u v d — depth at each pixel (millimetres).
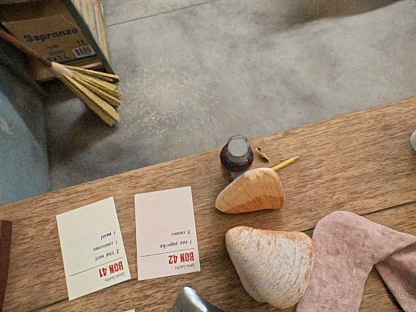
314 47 1545
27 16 1147
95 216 510
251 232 387
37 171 1282
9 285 481
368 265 450
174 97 1484
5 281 479
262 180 436
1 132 1117
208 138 1399
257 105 1447
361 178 512
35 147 1319
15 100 1267
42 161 1345
